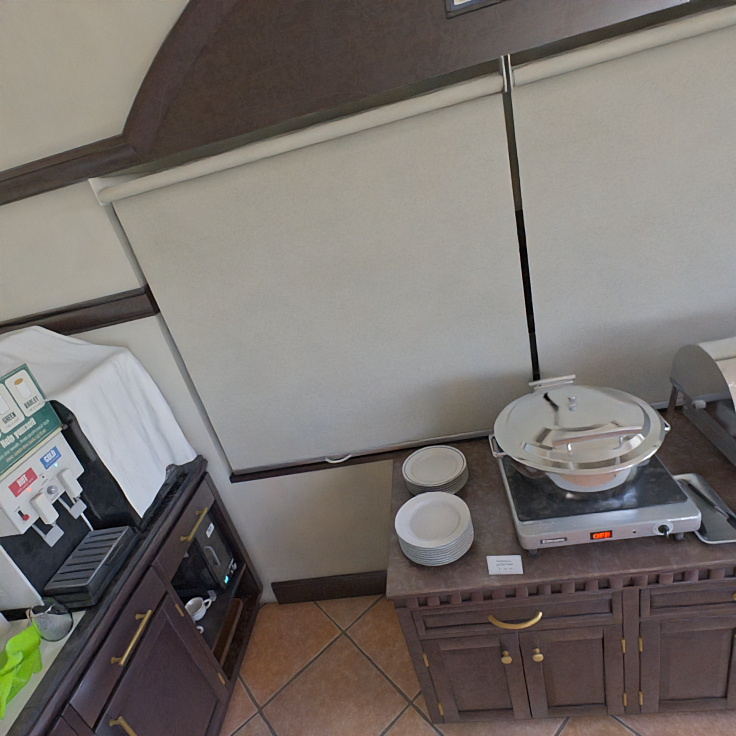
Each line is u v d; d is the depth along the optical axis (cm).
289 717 189.5
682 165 138.7
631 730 158.5
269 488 209.0
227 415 191.4
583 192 144.1
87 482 154.8
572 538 124.5
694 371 138.6
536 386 160.1
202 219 157.2
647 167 139.7
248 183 150.9
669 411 161.0
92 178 152.0
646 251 150.2
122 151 146.7
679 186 141.2
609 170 140.9
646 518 121.3
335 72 134.4
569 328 163.5
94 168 151.1
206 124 143.2
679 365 147.1
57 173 151.7
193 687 170.7
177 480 188.2
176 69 136.5
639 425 126.9
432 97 133.0
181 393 190.6
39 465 134.4
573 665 146.6
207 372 183.2
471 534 141.1
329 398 183.9
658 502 124.1
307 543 222.1
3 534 126.5
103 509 159.7
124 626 144.4
